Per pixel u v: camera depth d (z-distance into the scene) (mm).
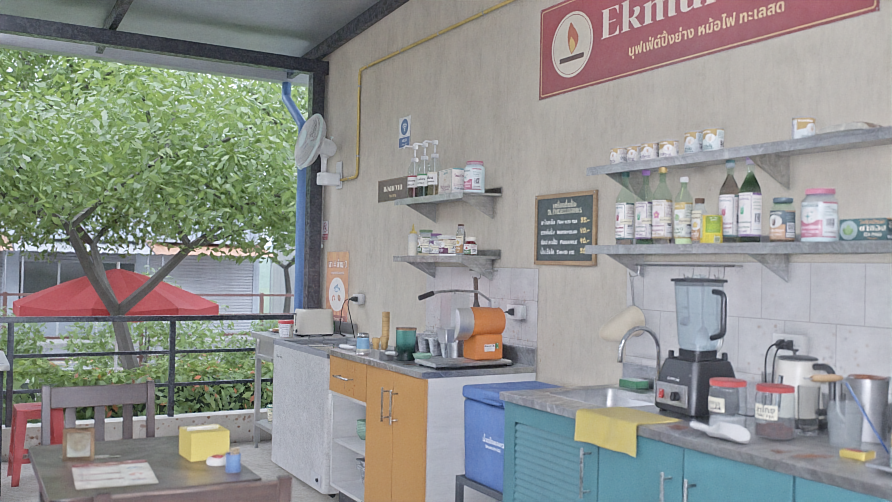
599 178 3792
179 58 6707
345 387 4624
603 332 3366
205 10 5767
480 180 4434
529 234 4243
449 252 4613
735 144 3130
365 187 5958
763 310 2997
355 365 4517
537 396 3182
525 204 4280
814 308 2818
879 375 2611
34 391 5718
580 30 3929
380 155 5761
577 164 3929
